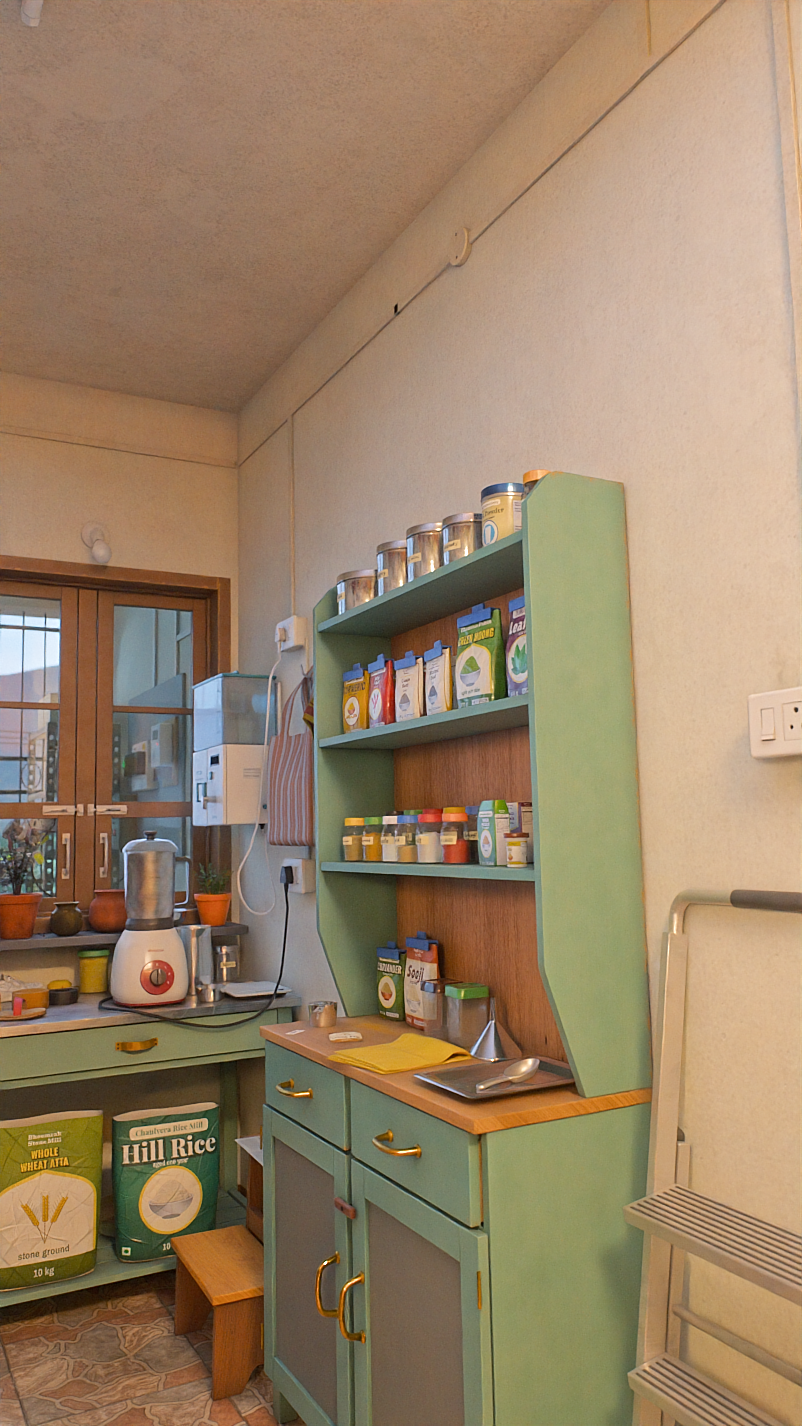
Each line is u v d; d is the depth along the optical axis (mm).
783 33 1484
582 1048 1588
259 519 3376
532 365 2029
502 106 2109
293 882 2899
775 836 1458
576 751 1647
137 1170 2704
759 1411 1332
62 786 3289
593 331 1863
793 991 1421
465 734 2127
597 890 1635
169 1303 2697
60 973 3129
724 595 1560
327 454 2904
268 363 3232
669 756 1652
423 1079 1666
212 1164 2789
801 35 1467
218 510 3540
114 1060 2651
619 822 1672
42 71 1985
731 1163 1508
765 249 1512
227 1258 2435
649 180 1743
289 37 1914
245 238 2554
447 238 2345
